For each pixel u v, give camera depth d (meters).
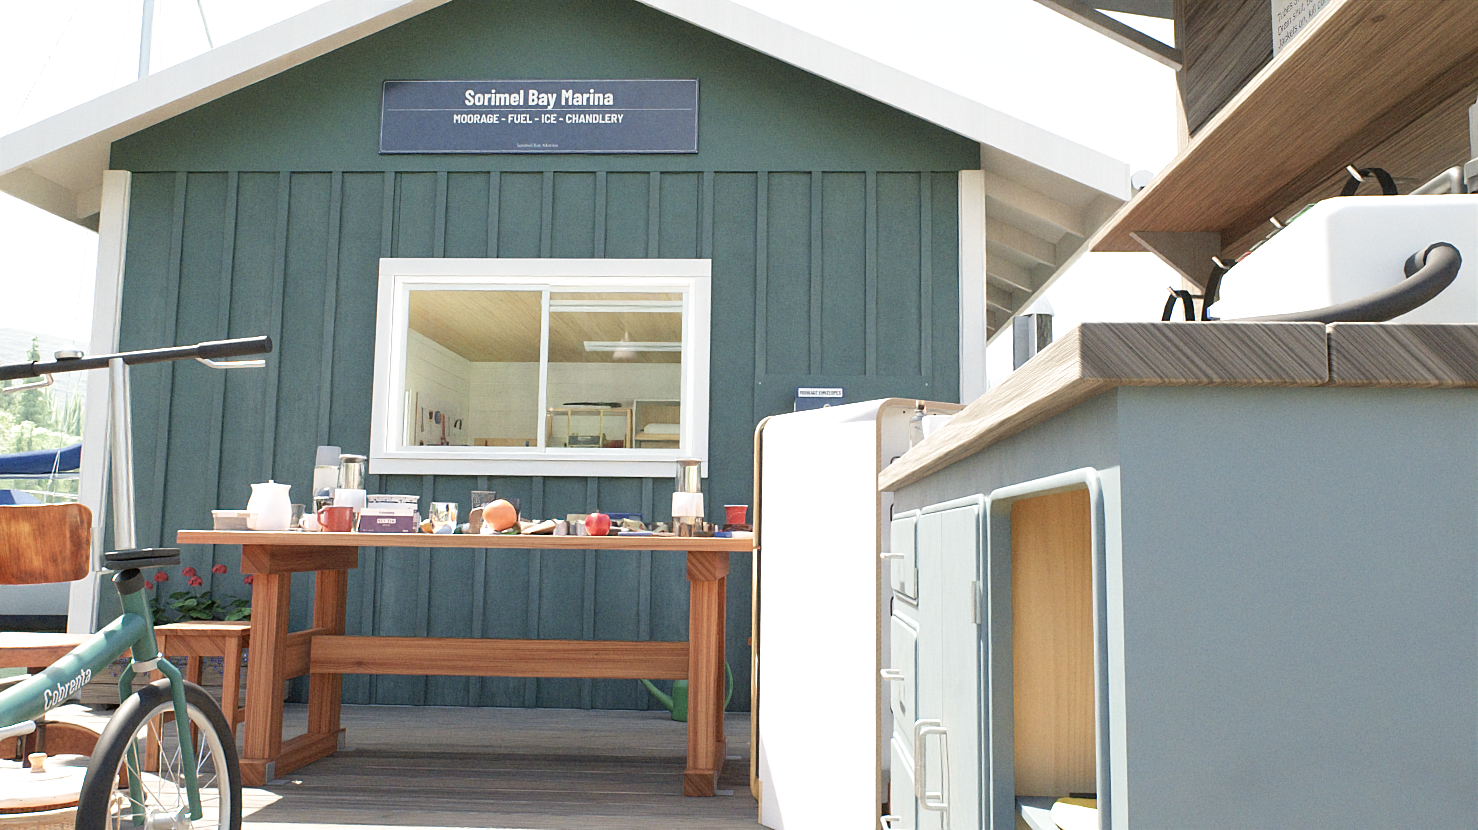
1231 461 0.728
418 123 5.250
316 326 5.203
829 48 4.865
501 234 5.215
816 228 5.137
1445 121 1.423
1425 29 1.310
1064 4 2.416
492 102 5.247
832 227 5.154
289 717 4.629
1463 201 0.869
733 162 5.188
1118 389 0.737
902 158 5.157
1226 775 0.707
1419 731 0.705
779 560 3.002
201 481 5.144
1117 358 0.719
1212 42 2.234
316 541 3.355
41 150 4.963
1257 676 0.713
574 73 5.268
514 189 5.237
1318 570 0.718
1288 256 0.938
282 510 3.615
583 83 5.239
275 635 3.457
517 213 5.223
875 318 5.079
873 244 5.118
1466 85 1.389
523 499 5.073
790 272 5.139
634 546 3.314
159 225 5.289
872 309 5.084
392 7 4.970
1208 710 0.712
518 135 5.223
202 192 5.299
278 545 3.460
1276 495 0.725
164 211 5.296
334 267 5.211
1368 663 0.711
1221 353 0.716
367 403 5.152
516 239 5.210
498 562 5.046
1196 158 1.757
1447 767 0.702
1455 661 0.709
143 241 5.284
